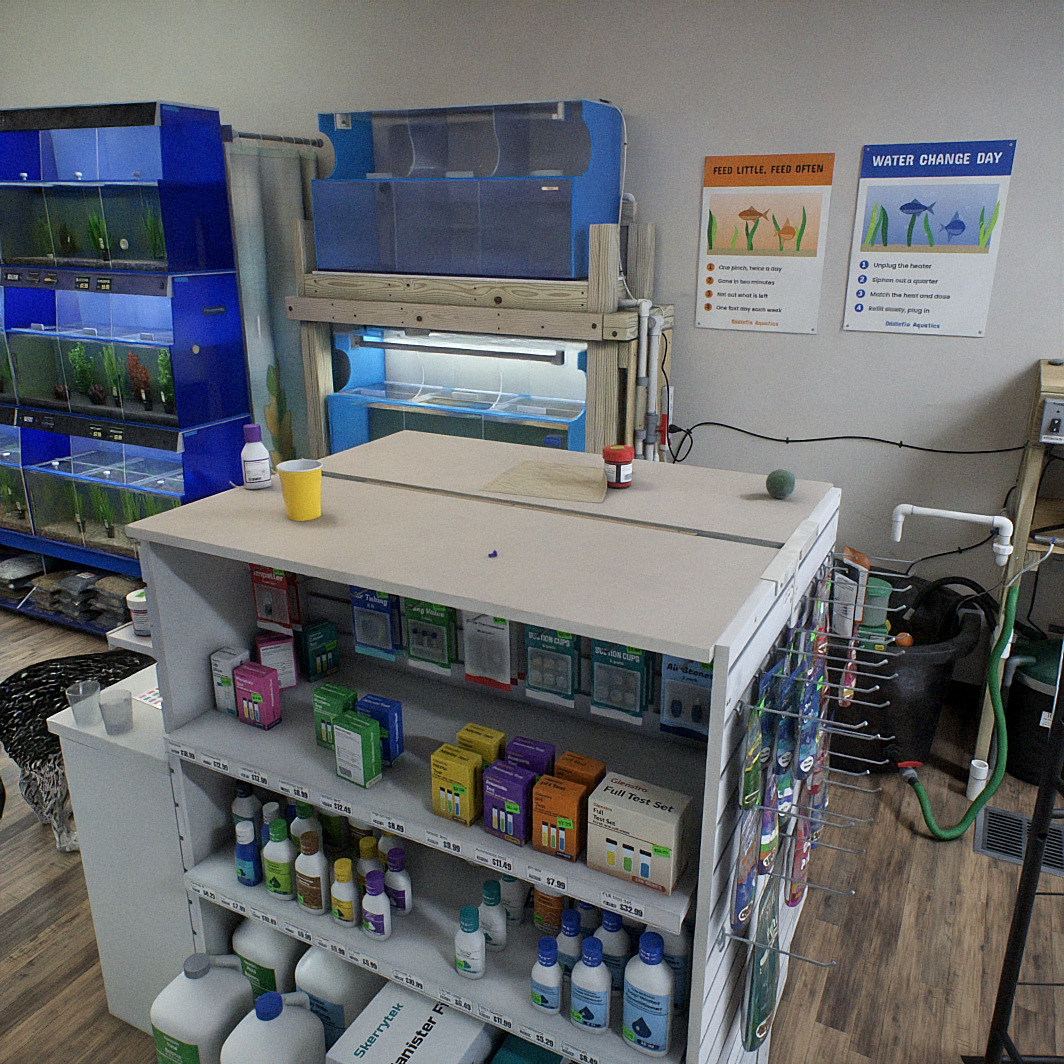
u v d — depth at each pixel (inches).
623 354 124.79
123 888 76.59
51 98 183.50
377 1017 61.75
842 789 116.11
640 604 49.55
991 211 116.02
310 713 69.16
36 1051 80.05
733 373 136.99
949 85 114.46
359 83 151.47
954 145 115.79
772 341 133.06
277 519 63.10
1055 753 64.22
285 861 66.22
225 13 159.35
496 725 67.59
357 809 58.80
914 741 116.89
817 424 133.55
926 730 117.08
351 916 64.48
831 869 102.00
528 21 135.87
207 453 147.43
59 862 102.90
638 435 128.90
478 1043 60.75
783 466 137.61
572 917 59.19
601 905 51.75
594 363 126.69
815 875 101.06
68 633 158.72
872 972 88.34
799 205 125.94
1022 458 113.83
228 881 69.30
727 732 47.21
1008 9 109.70
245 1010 69.29
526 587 51.75
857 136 120.60
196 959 68.21
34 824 109.25
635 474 74.30
